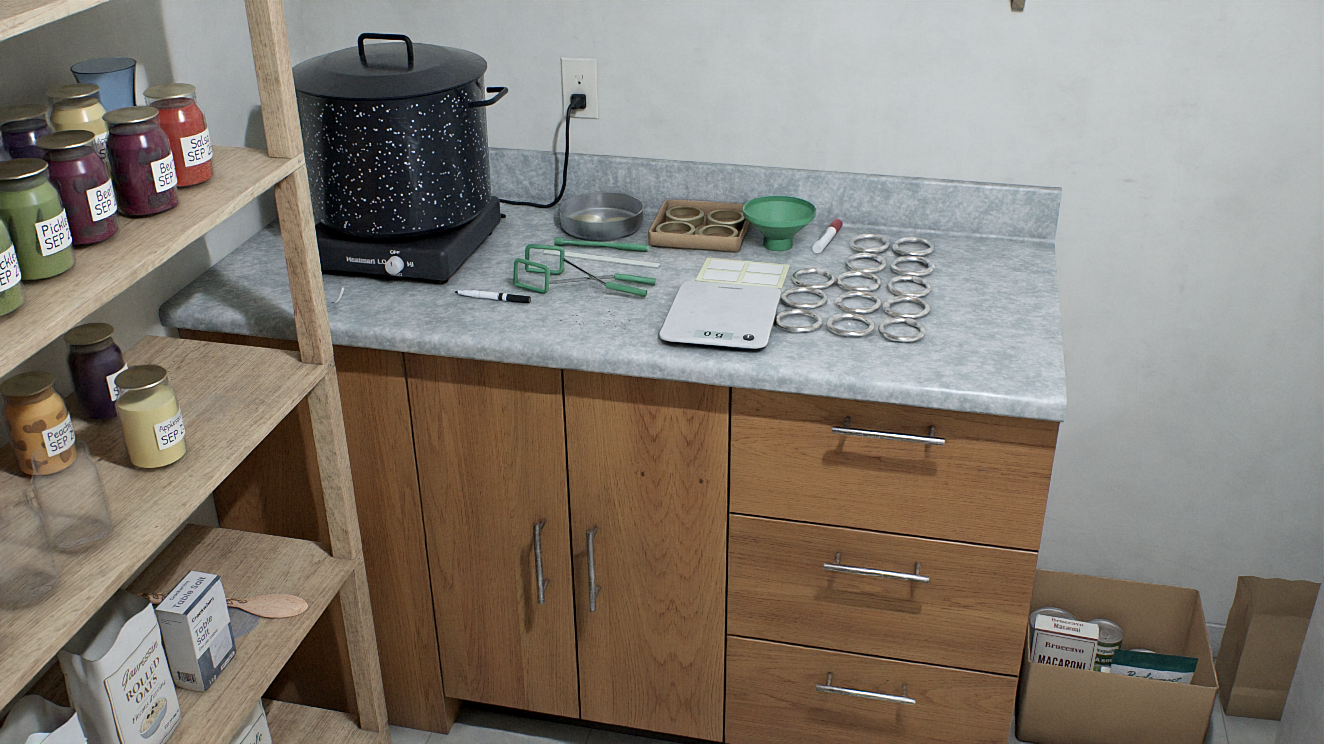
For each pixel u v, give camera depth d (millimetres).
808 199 2432
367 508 2304
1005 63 2250
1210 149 2237
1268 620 2437
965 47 2253
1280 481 2497
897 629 2156
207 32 2213
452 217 2205
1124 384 2479
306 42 2543
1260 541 2567
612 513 2181
